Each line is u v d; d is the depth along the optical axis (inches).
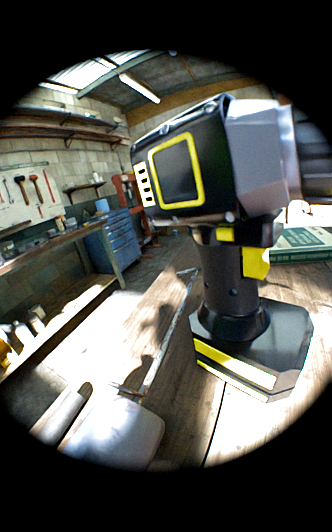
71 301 69.35
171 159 3.62
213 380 5.77
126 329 9.75
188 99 100.43
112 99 102.05
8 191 55.17
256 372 4.07
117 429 3.19
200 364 6.23
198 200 3.60
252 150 2.42
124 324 10.20
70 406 5.15
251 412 4.22
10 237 59.04
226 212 3.39
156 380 6.39
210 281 5.10
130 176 107.06
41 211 69.65
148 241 124.38
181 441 4.02
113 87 85.45
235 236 3.76
